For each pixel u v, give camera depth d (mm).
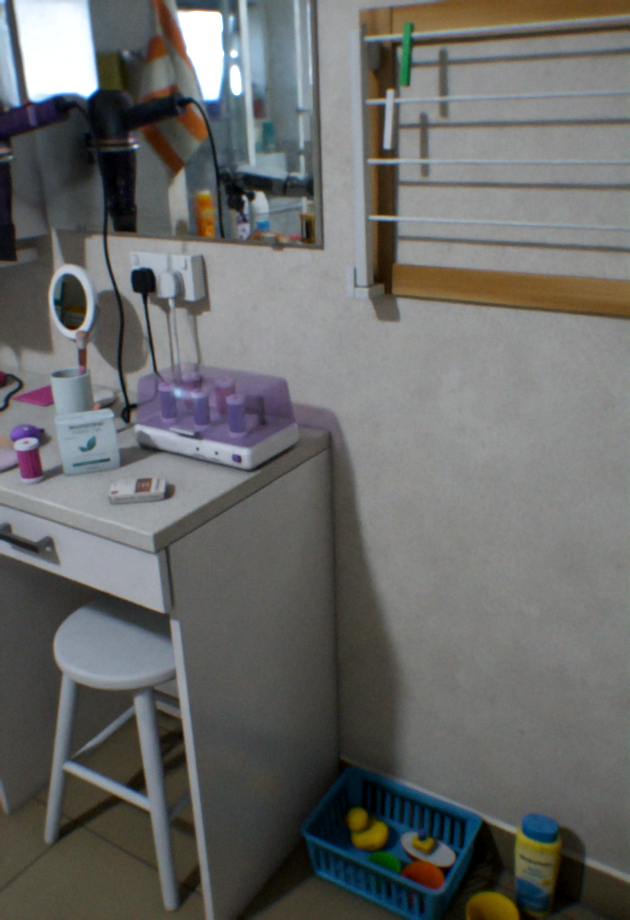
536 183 1114
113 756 1889
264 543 1341
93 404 1494
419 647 1510
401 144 1197
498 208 1153
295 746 1559
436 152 1173
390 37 1089
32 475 1274
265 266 1401
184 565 1182
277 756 1509
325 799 1602
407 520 1425
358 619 1567
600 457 1199
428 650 1500
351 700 1654
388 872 1445
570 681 1359
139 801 1509
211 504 1207
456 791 1585
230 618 1302
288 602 1438
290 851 1624
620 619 1271
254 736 1430
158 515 1164
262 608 1373
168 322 1566
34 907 1538
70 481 1283
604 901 1469
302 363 1429
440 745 1566
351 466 1450
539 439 1240
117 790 1535
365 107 1146
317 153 1266
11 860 1636
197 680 1261
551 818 1424
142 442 1388
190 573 1197
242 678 1363
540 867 1424
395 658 1551
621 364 1136
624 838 1410
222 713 1335
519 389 1230
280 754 1517
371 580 1516
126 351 1655
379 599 1521
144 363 1639
